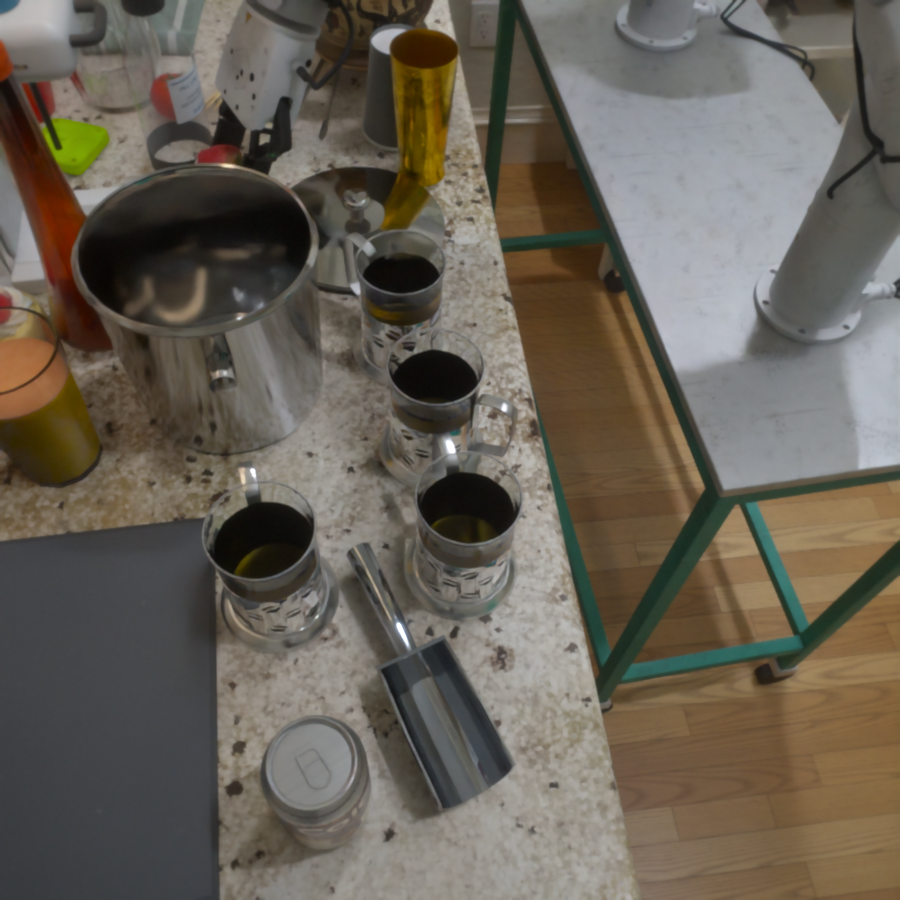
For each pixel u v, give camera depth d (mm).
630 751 1556
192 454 776
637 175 1146
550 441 1914
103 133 983
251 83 831
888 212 856
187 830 603
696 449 940
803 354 989
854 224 872
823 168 1171
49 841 596
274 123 847
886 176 755
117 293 737
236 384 649
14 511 737
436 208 946
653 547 1782
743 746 1569
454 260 922
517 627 701
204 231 771
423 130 916
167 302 807
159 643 675
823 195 890
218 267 807
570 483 1857
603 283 2183
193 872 589
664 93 1246
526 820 621
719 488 894
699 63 1291
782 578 1532
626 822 1490
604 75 1263
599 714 671
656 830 1485
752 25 1352
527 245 1967
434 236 921
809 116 1232
